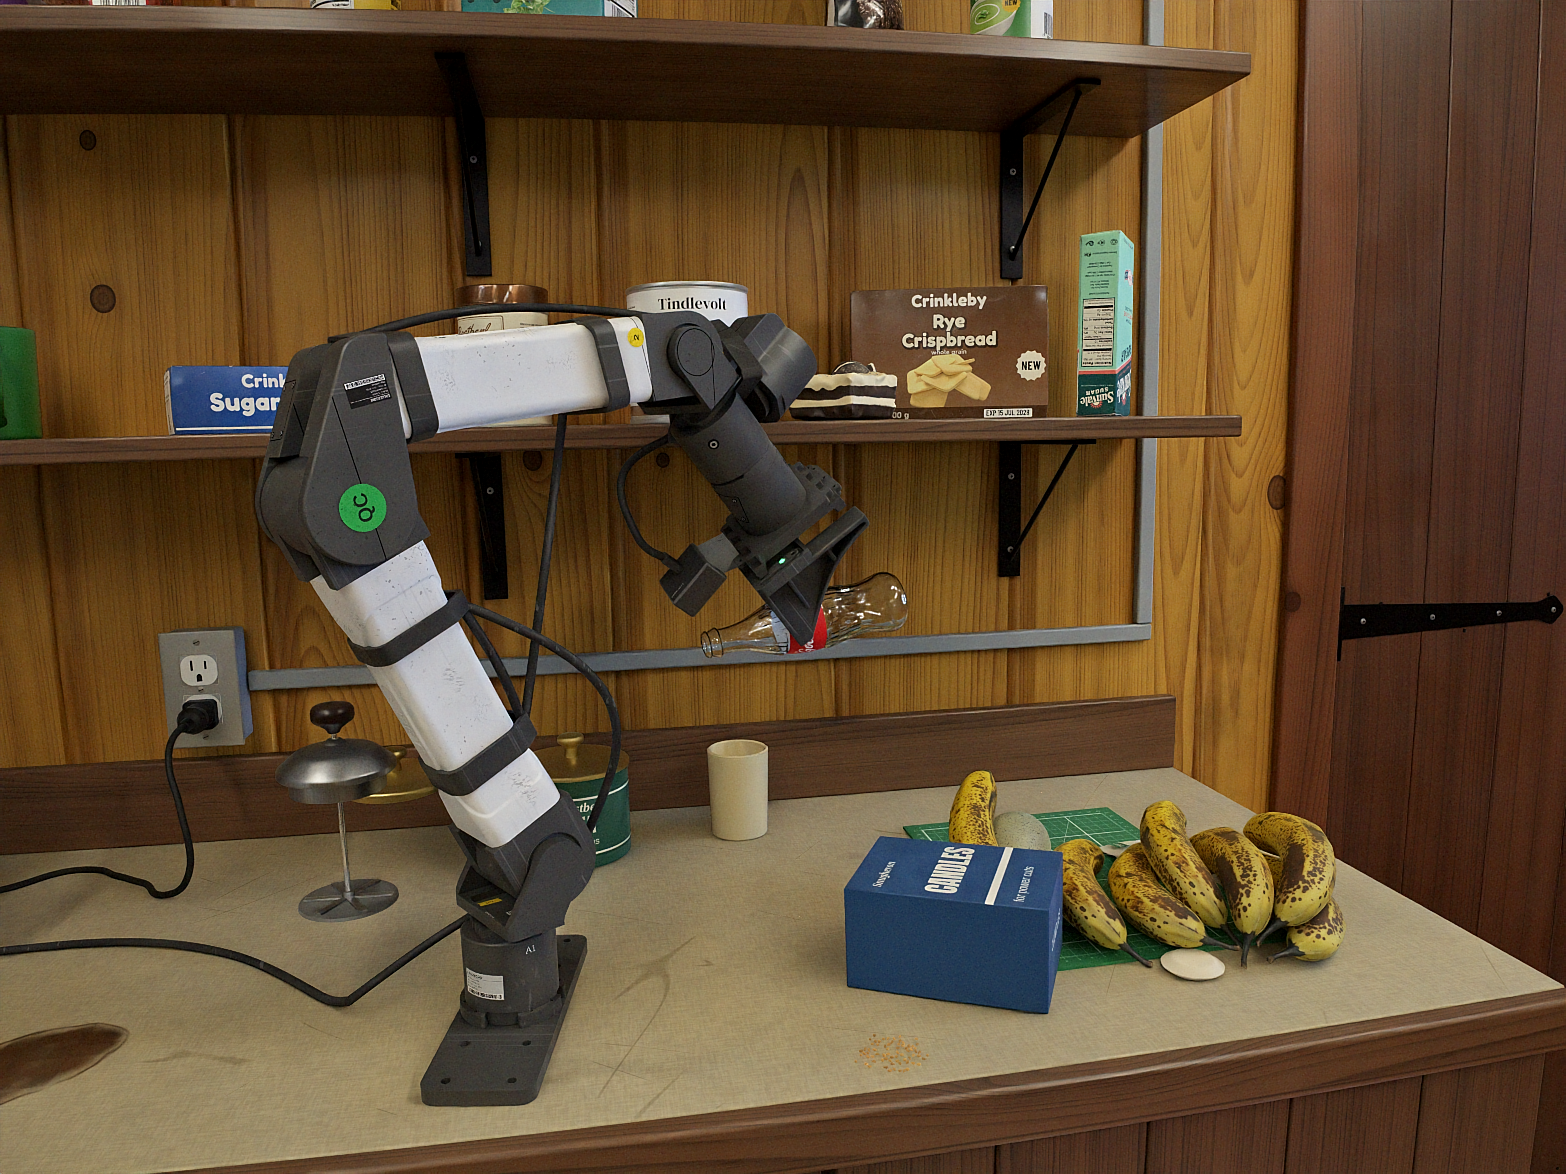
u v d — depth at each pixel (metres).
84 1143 0.579
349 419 0.561
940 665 1.171
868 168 1.083
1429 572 1.271
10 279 0.957
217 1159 0.567
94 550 1.002
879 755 1.150
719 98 0.970
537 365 0.655
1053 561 1.178
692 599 0.814
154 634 1.022
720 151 1.055
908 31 0.861
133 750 1.033
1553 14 1.200
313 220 0.997
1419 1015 0.683
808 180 1.074
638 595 1.103
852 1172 0.636
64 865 0.981
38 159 0.948
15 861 0.991
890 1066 0.649
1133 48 0.895
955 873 0.750
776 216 1.073
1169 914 0.768
